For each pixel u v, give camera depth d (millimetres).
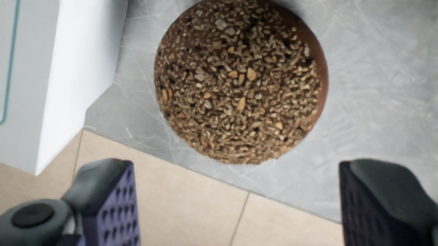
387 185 68
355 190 72
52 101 160
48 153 170
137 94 256
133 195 89
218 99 177
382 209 63
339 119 222
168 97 193
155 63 206
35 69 154
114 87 260
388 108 213
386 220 60
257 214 1259
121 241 81
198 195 1307
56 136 174
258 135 178
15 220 67
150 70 250
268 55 173
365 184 71
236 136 179
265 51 174
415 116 210
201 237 1332
